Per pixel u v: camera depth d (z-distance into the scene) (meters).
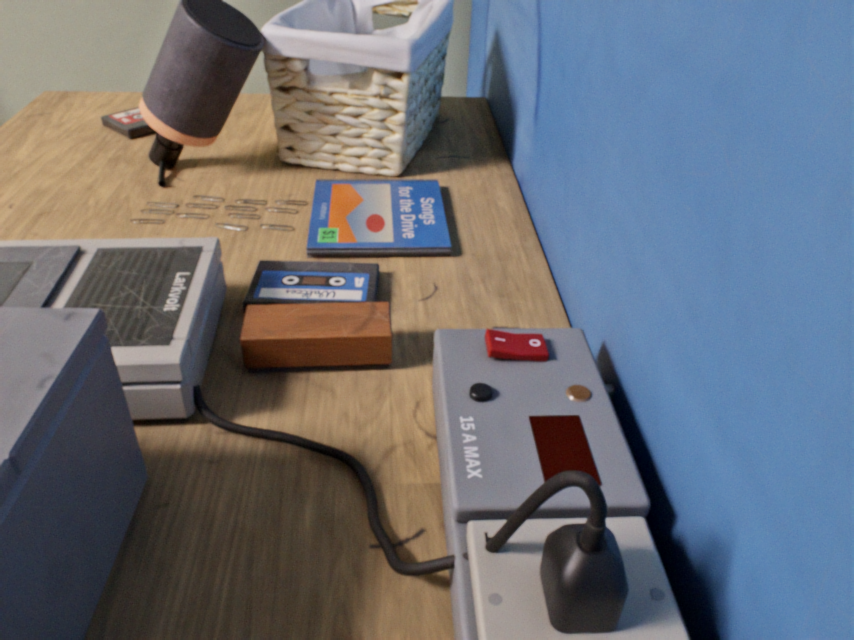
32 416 0.274
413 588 0.353
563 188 0.569
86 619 0.320
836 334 0.226
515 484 0.345
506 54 0.828
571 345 0.439
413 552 0.370
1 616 0.252
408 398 0.469
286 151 0.761
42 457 0.279
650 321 0.384
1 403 0.279
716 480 0.308
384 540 0.366
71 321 0.324
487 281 0.590
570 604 0.269
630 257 0.415
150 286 0.473
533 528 0.324
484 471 0.351
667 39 0.359
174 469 0.412
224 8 0.673
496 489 0.342
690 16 0.332
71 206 0.677
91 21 1.132
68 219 0.655
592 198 0.490
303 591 0.350
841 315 0.223
